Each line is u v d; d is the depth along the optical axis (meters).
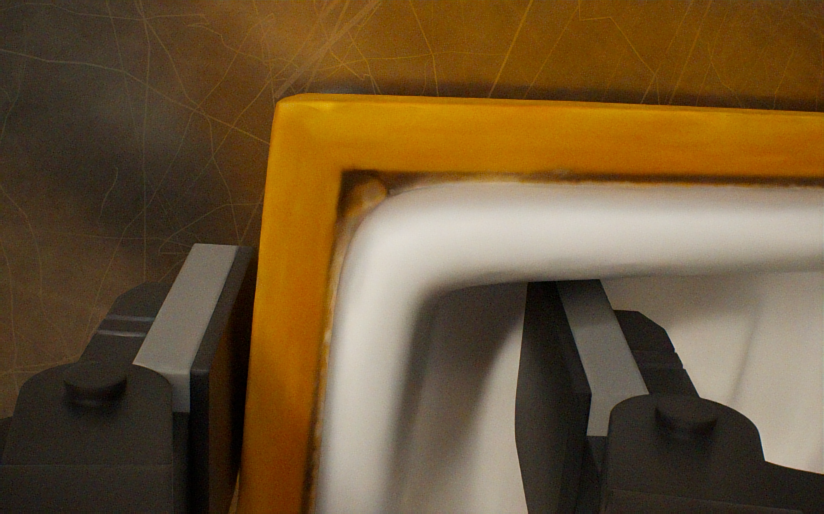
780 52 0.166
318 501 0.118
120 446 0.086
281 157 0.111
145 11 0.137
